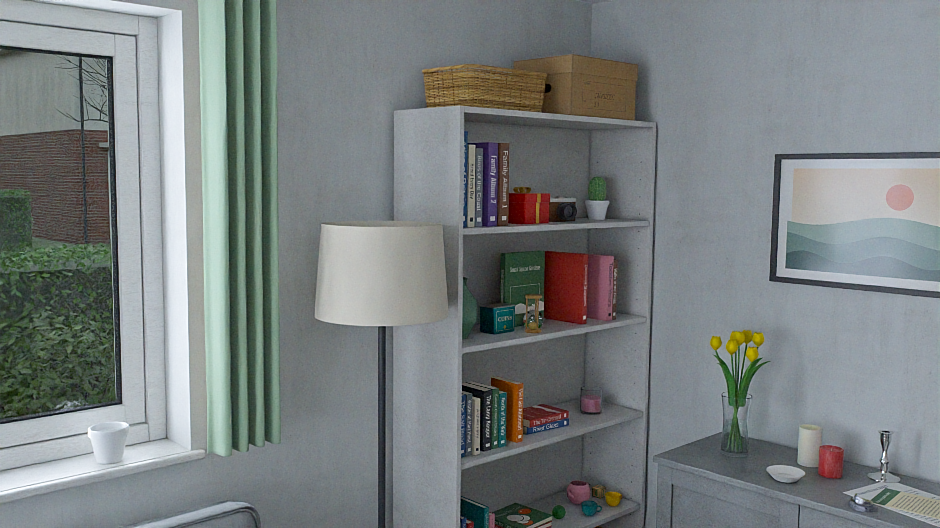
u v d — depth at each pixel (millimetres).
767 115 2909
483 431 2785
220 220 2263
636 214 3266
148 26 2393
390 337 2861
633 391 3324
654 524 3341
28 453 2267
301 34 2548
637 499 3340
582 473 3534
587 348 3477
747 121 2963
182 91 2322
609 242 3366
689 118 3126
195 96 2343
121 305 2421
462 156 2563
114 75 2363
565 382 3418
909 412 2632
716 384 3109
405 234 2326
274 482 2604
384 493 2545
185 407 2421
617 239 3338
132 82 2388
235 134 2278
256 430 2386
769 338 2950
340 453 2760
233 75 2267
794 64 2831
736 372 2812
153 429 2492
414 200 2718
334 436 2739
